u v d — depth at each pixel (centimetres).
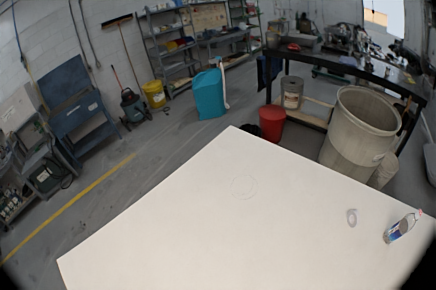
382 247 22.5
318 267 31.3
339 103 85.9
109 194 163.0
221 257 43.9
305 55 131.4
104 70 245.9
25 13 92.0
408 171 87.1
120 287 33.3
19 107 118.5
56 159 157.3
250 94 286.4
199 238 51.0
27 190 138.6
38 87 162.5
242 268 39.3
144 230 55.1
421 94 51.9
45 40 145.6
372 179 98.7
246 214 55.9
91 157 221.9
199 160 82.2
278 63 212.7
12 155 113.2
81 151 206.5
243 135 90.9
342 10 601.2
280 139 187.5
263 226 50.5
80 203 152.2
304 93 261.9
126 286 34.2
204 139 215.1
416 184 67.4
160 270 41.1
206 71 225.6
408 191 71.0
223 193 65.3
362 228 34.4
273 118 164.7
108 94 266.4
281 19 607.0
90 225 128.2
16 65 116.3
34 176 138.0
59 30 158.0
